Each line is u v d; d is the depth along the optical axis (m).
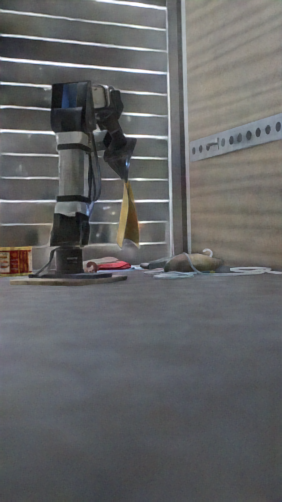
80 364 0.503
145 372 0.466
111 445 0.304
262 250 1.863
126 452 0.293
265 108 1.820
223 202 2.052
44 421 0.347
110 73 2.196
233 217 2.001
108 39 2.182
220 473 0.264
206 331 0.659
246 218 1.933
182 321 0.742
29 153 2.096
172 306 0.906
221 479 0.258
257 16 1.838
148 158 2.272
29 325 0.744
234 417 0.345
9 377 0.462
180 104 2.281
